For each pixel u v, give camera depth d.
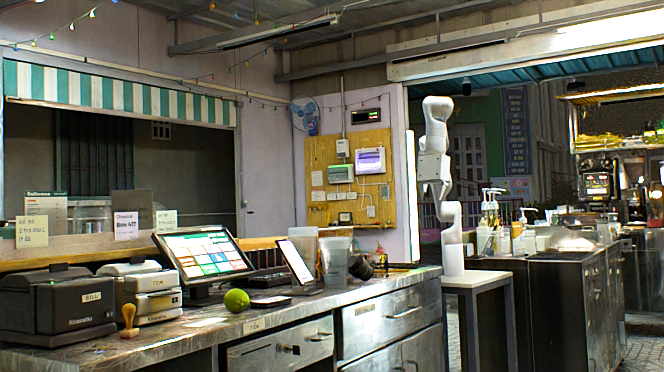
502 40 5.232
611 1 4.854
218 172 7.082
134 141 6.035
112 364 0.990
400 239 6.088
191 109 5.593
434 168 1.951
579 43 4.982
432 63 5.721
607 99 5.093
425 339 2.028
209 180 6.947
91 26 4.729
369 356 1.717
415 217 6.199
